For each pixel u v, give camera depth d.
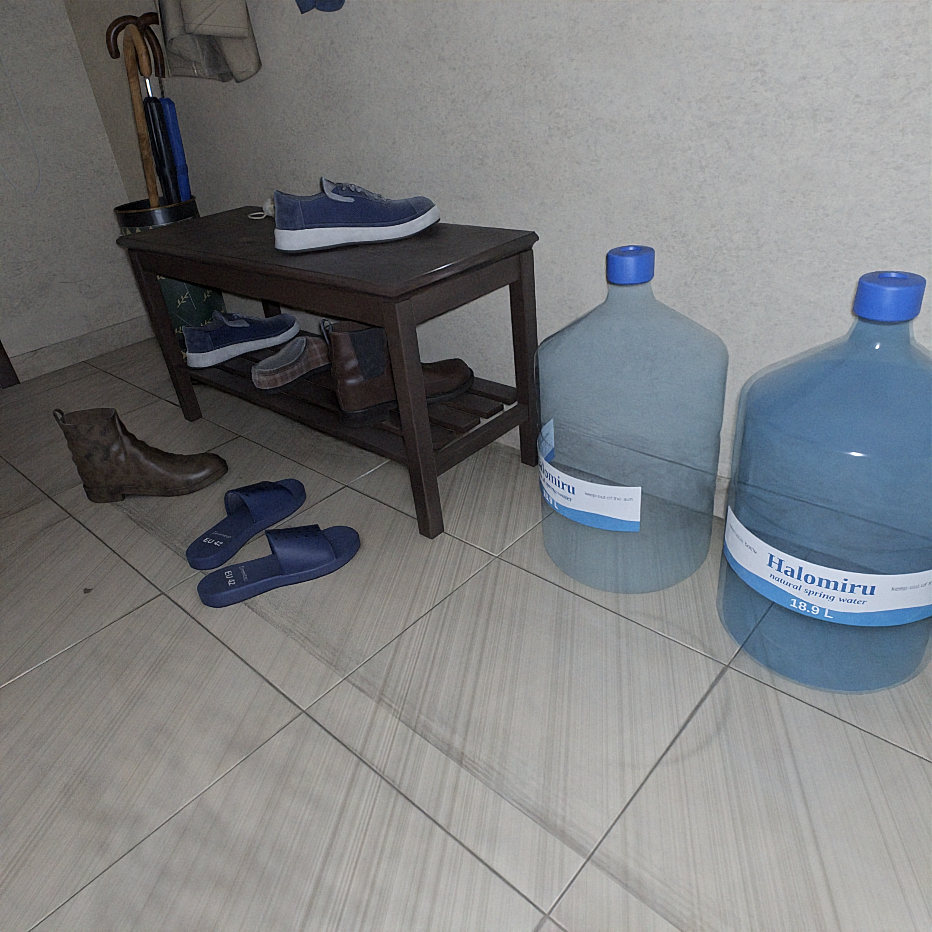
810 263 0.928
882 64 0.784
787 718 0.842
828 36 0.807
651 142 1.001
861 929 0.641
